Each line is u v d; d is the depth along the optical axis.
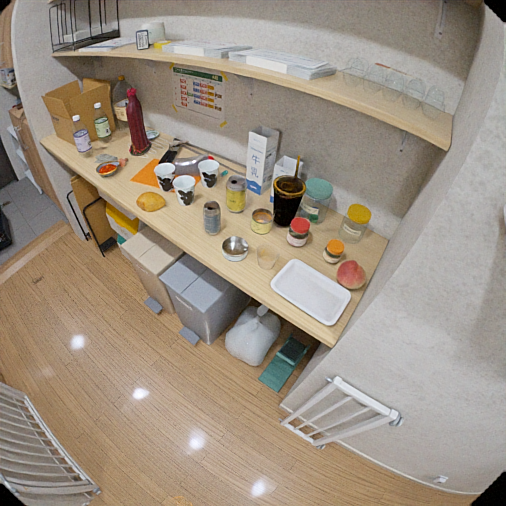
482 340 0.359
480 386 0.407
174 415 1.246
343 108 0.740
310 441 1.172
